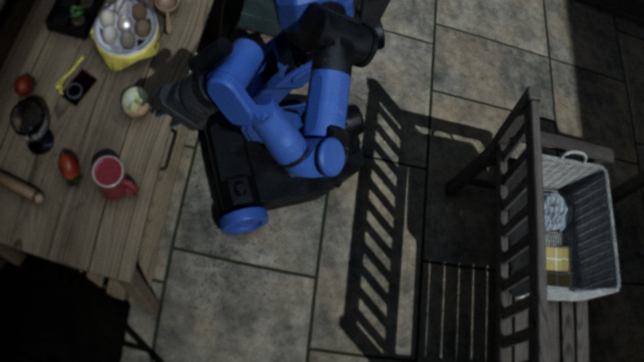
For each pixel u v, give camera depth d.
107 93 1.305
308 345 1.991
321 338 2.021
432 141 2.683
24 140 1.058
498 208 1.980
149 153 1.280
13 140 1.132
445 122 2.768
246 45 0.940
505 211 1.955
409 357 2.108
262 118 0.944
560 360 1.891
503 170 2.042
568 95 3.197
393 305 2.202
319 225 2.259
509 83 3.062
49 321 1.612
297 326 2.009
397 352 2.102
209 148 2.088
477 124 2.837
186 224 2.037
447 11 3.160
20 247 1.025
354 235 2.297
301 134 1.129
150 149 1.287
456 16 3.168
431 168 2.605
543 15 3.471
